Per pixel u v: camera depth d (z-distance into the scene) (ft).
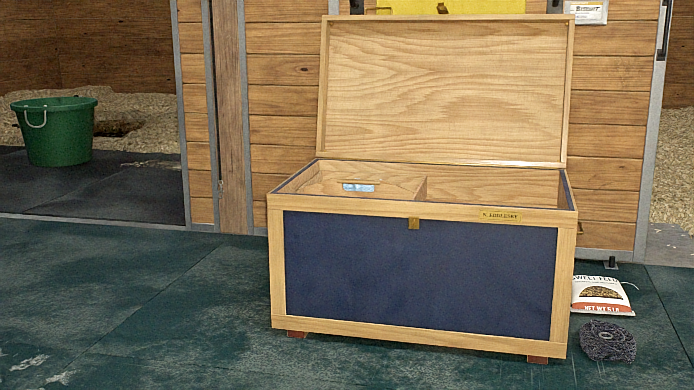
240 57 10.020
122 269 9.330
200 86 10.311
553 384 6.413
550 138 8.161
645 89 8.665
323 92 8.596
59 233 10.856
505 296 6.681
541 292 6.586
